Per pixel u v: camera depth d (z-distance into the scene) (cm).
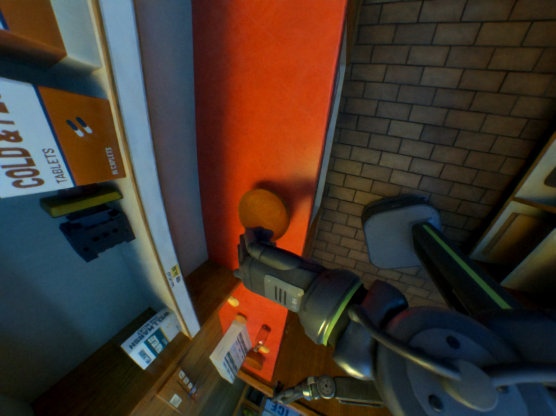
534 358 5.2
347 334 8.6
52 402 18.6
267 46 24.9
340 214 122.2
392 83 80.3
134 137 14.3
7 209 14.4
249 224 36.5
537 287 58.7
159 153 30.5
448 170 84.3
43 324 18.5
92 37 10.3
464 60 64.8
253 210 37.0
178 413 55.9
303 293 12.2
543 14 49.8
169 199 35.6
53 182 10.7
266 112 29.6
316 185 32.0
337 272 12.2
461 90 69.4
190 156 38.2
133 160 14.8
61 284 19.8
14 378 16.4
